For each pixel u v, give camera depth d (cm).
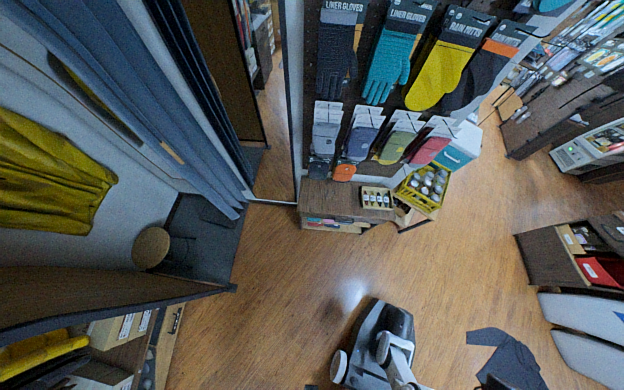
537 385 98.9
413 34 32.3
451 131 54.4
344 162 83.7
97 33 28.9
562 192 188.6
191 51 46.1
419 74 40.6
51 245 67.9
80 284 54.4
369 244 153.8
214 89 58.2
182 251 145.6
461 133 114.4
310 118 67.3
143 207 126.9
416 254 149.9
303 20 39.9
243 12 37.1
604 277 92.2
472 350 112.7
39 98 58.7
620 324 88.9
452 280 139.0
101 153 91.1
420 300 132.0
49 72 49.6
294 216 165.0
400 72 41.0
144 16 38.1
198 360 109.3
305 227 151.3
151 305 56.0
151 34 42.7
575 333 108.7
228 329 120.4
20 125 51.2
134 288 71.3
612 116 178.2
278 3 35.3
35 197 57.7
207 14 37.4
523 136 193.1
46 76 51.2
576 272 101.6
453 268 143.9
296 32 42.6
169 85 56.9
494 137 232.5
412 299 132.4
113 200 102.1
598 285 96.8
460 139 111.2
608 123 164.3
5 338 23.1
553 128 157.8
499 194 183.0
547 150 228.9
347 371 96.2
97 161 89.2
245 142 84.4
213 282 135.1
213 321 122.3
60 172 68.2
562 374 102.2
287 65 49.4
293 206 168.6
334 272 142.2
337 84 46.6
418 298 132.7
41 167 60.5
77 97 60.6
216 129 77.4
